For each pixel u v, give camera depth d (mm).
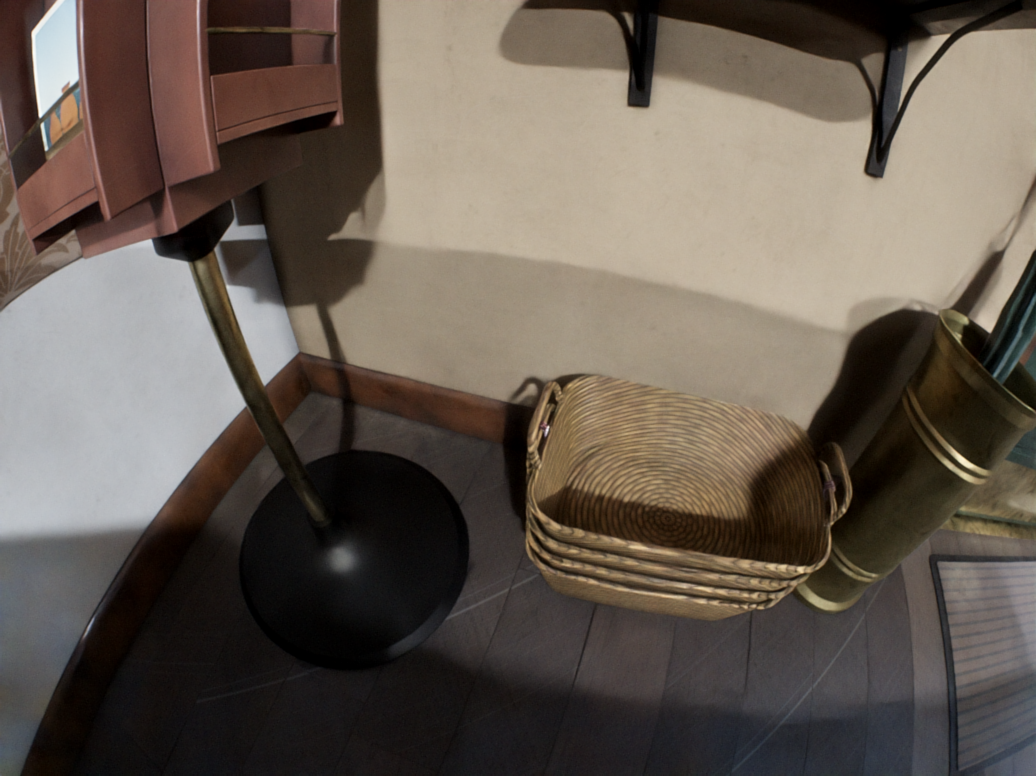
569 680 464
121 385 385
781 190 377
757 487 574
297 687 406
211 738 298
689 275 486
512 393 705
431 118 433
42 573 216
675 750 377
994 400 226
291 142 255
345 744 358
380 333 702
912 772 238
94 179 94
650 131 385
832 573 472
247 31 120
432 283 603
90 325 312
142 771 195
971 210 270
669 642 504
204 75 108
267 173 238
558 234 502
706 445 577
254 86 148
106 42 56
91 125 75
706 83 327
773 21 249
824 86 277
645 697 442
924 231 323
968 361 252
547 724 415
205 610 454
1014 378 270
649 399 563
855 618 491
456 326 645
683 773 349
